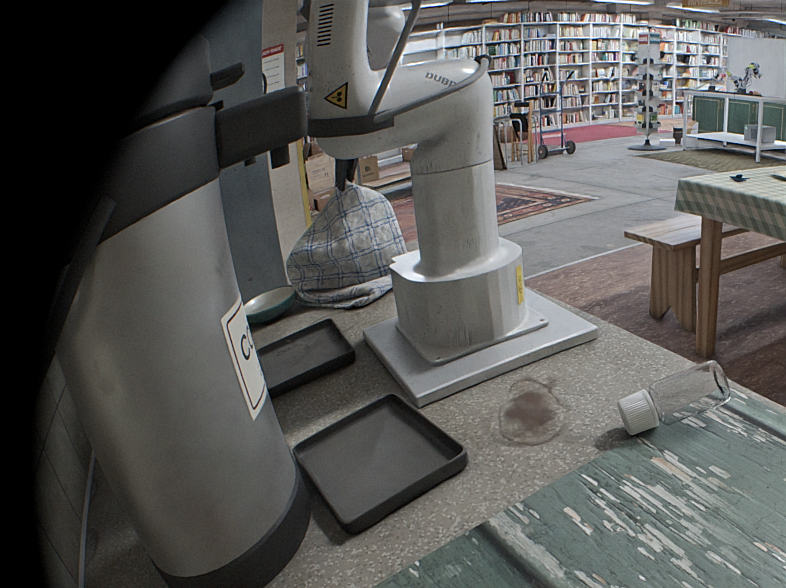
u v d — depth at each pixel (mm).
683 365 537
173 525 246
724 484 404
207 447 251
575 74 9475
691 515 380
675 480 407
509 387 504
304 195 2490
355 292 663
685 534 366
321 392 501
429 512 378
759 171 2210
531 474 412
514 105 6275
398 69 359
